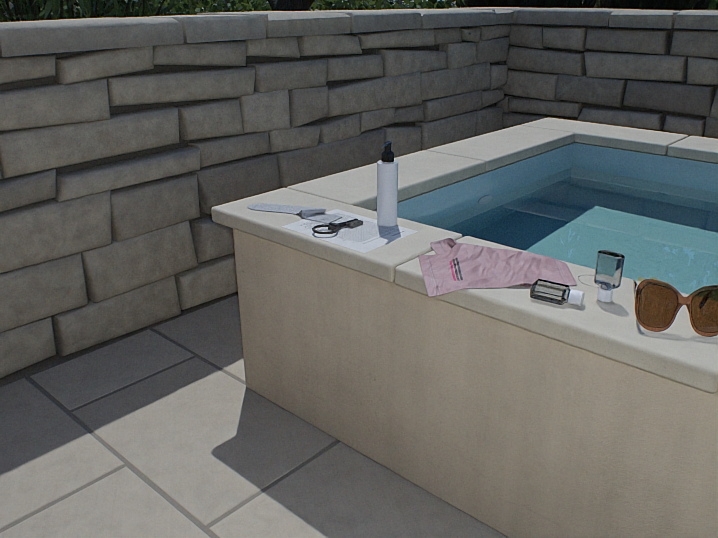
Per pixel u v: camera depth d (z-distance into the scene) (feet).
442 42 9.658
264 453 5.138
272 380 5.669
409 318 4.333
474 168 6.686
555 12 10.282
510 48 11.037
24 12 11.295
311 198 5.579
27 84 5.749
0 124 5.488
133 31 6.085
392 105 9.162
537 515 4.066
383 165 4.701
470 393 4.156
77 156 6.067
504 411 4.009
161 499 4.667
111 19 6.296
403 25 8.841
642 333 3.307
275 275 5.202
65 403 5.794
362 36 8.392
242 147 7.432
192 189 7.082
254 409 5.692
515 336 3.793
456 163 6.711
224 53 6.916
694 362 3.042
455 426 4.330
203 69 7.026
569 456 3.774
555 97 10.727
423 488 4.734
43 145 5.810
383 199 4.796
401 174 6.311
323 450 5.178
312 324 5.059
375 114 8.943
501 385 3.967
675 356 3.096
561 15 10.234
